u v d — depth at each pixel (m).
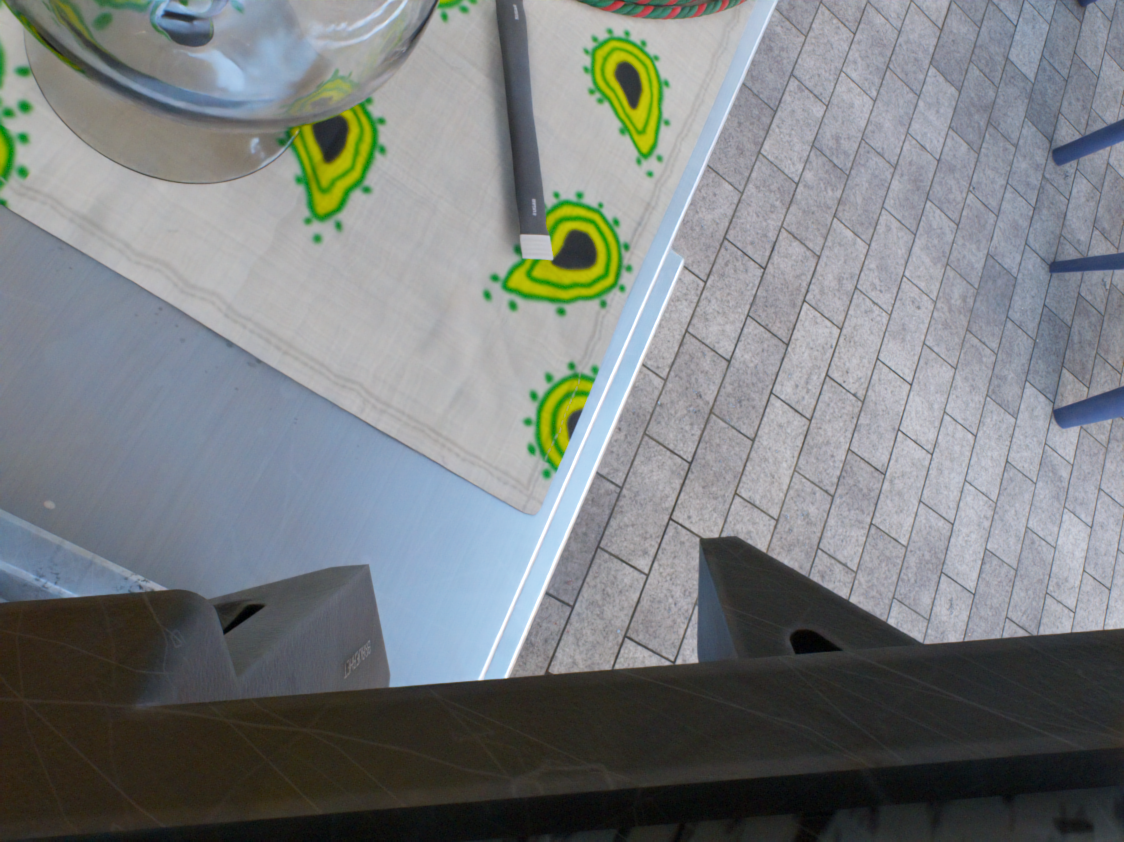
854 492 1.675
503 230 0.332
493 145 0.335
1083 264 2.014
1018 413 1.942
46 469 0.252
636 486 1.446
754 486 1.563
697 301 1.562
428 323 0.312
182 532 0.266
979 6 2.095
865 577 1.657
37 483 0.250
